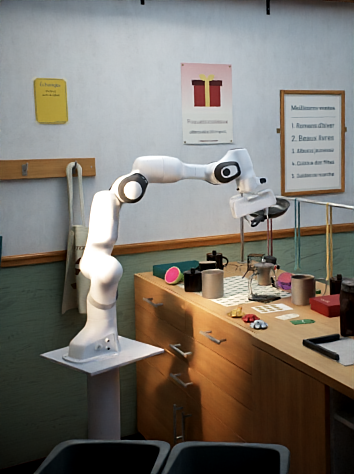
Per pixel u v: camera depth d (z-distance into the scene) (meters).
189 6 3.650
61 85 3.371
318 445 2.091
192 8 3.659
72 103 3.406
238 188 2.915
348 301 2.369
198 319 2.905
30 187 3.346
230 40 3.777
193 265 3.652
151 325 3.403
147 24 3.551
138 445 1.716
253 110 3.880
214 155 3.789
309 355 2.195
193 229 3.767
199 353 2.916
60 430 3.520
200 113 3.725
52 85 3.351
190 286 3.142
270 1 3.874
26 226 3.353
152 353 2.764
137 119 3.566
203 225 3.793
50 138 3.370
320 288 3.189
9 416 3.398
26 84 3.300
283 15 3.920
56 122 3.373
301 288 2.877
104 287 2.687
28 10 3.280
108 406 2.766
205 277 3.014
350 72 4.170
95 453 1.730
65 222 3.437
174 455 1.649
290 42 3.956
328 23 4.066
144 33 3.547
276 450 1.666
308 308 2.839
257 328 2.543
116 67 3.493
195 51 3.686
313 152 4.083
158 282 3.369
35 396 3.446
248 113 3.867
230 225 3.873
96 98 3.458
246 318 2.644
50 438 3.500
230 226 3.873
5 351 3.360
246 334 2.535
